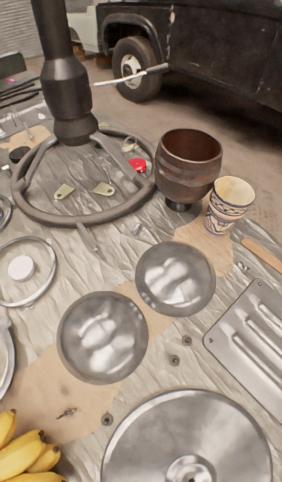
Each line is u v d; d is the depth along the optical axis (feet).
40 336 1.000
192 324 1.048
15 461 0.526
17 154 1.839
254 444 0.677
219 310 1.087
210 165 1.042
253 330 0.997
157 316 1.077
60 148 1.973
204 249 1.317
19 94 2.951
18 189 1.495
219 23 4.068
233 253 1.295
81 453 0.699
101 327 0.936
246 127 7.377
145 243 1.340
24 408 0.796
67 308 1.071
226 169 5.813
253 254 1.290
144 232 1.390
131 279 1.197
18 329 1.014
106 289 1.161
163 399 0.815
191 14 4.384
